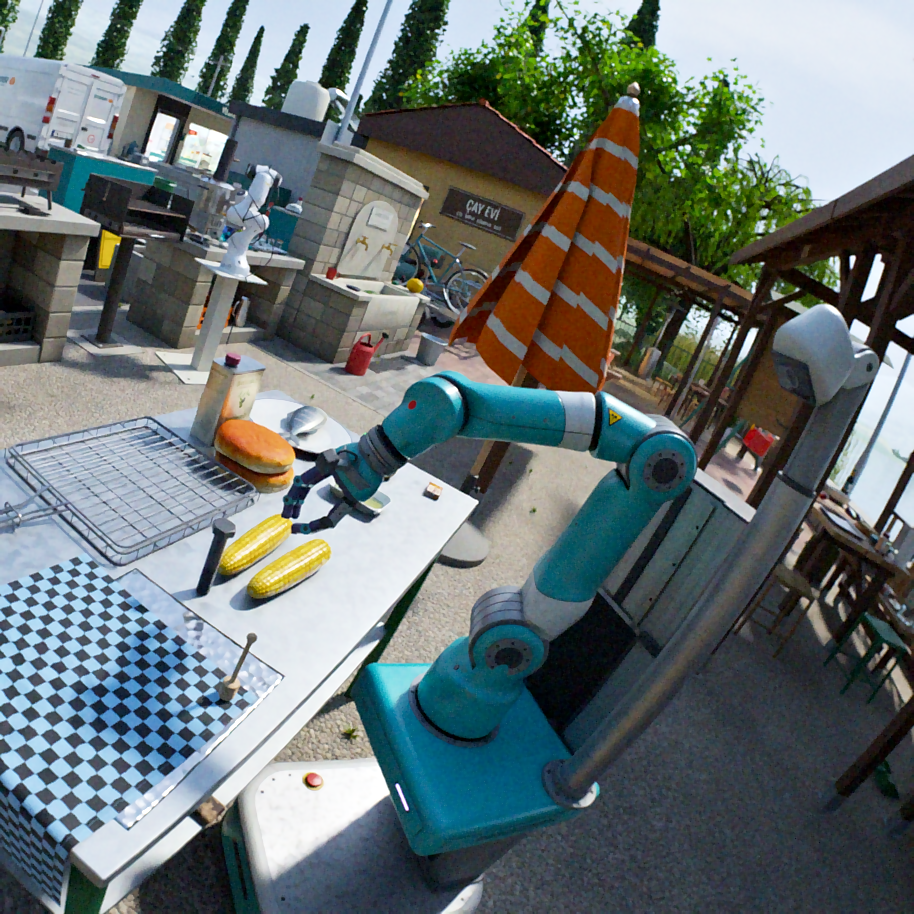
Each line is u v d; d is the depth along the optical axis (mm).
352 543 1034
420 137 10059
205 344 3576
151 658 633
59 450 973
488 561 2615
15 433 2262
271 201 13051
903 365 4021
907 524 3084
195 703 593
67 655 588
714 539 616
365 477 670
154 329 3993
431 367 6034
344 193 4727
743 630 2621
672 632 631
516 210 9592
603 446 585
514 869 1091
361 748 1401
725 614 512
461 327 2523
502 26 16133
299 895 759
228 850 910
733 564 516
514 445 4476
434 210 10372
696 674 2108
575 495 3858
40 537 756
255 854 824
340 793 1004
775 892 931
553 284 2100
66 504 806
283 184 13750
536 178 9121
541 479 3938
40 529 772
